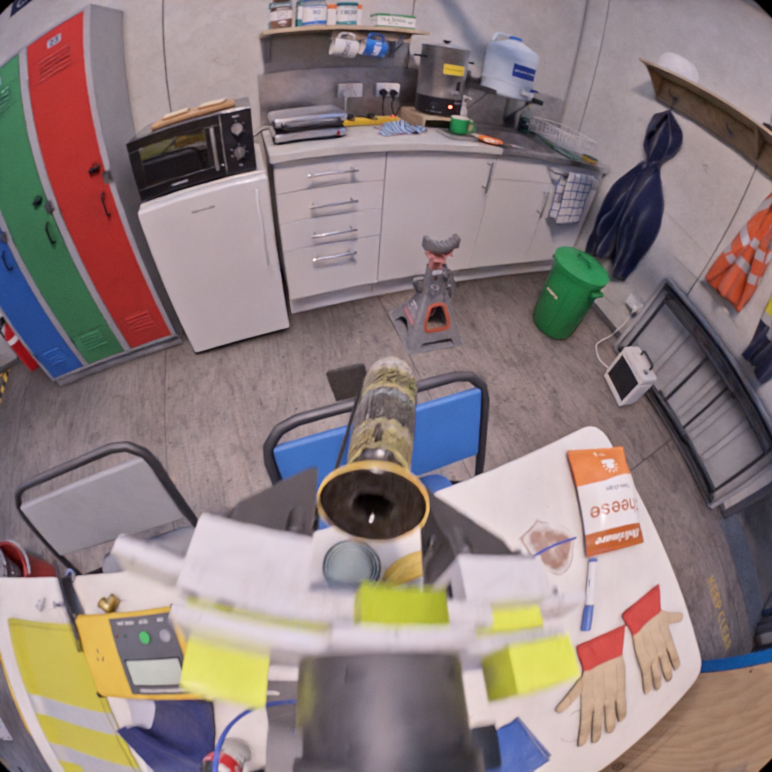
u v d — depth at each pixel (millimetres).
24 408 1310
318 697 71
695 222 1103
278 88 1128
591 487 539
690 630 381
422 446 680
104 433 1316
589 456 593
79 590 378
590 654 388
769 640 556
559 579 481
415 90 1332
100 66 475
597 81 1191
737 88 395
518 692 75
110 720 234
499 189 1494
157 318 1435
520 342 1804
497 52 1049
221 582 89
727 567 1040
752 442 1007
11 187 544
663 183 1189
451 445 708
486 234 1725
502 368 1690
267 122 1259
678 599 430
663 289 1442
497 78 1169
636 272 1615
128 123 882
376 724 60
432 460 708
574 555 505
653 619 411
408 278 1904
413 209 1463
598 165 1467
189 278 1239
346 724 61
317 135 1111
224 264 1264
